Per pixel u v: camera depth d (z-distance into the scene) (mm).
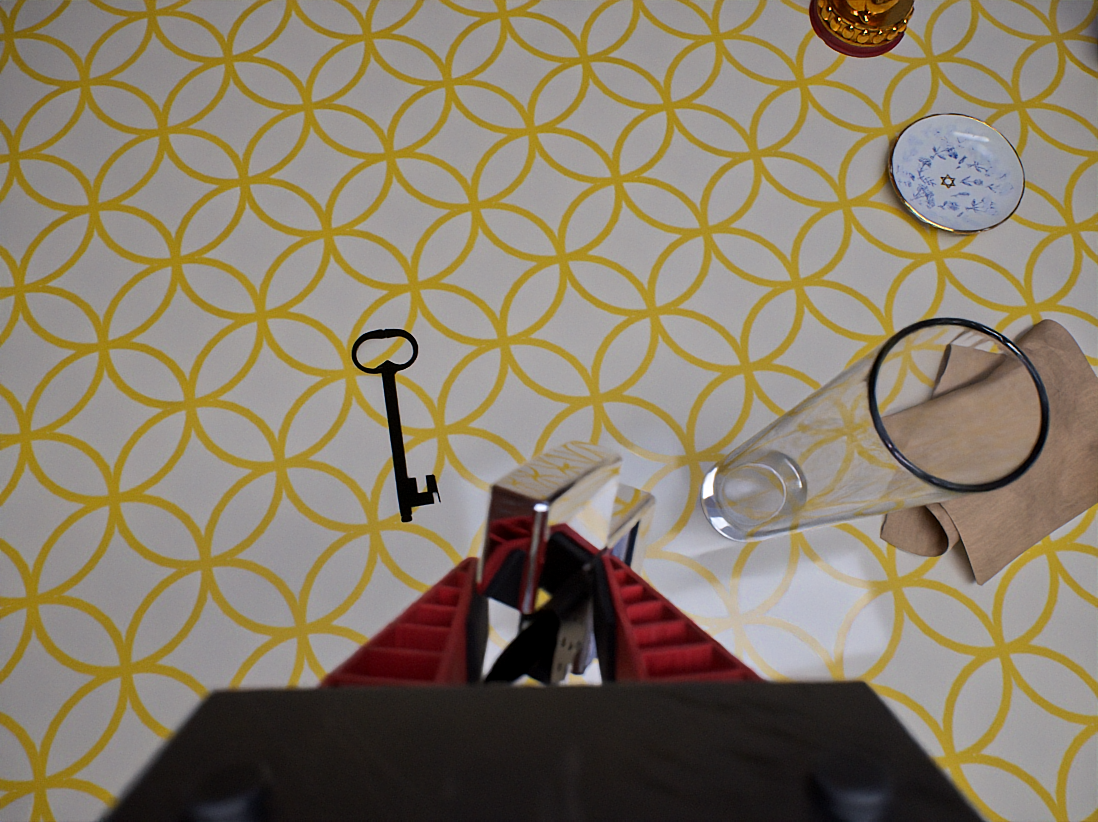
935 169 529
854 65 555
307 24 553
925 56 559
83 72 537
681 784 55
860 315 503
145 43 545
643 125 537
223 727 62
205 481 464
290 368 484
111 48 543
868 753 58
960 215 520
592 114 539
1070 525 470
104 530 455
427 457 471
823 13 549
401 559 455
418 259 506
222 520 458
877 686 442
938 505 447
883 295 508
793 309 503
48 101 530
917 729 437
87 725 426
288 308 495
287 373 483
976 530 442
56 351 483
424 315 496
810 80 551
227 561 452
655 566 457
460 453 472
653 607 131
